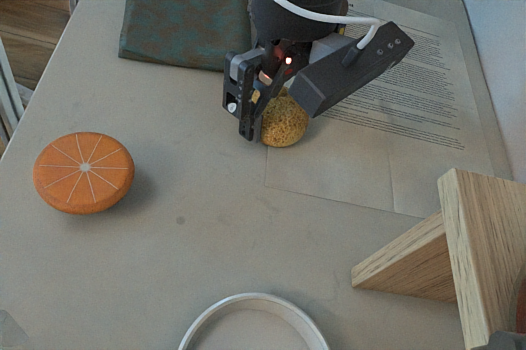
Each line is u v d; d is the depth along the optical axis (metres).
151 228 0.362
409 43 0.358
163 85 0.444
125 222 0.358
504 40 0.599
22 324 0.300
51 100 0.398
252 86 0.357
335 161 0.455
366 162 0.467
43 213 0.343
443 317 0.396
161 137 0.411
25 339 0.295
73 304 0.315
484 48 0.639
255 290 0.359
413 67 0.579
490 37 0.631
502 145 0.547
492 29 0.630
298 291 0.369
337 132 0.478
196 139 0.421
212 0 0.520
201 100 0.448
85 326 0.310
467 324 0.220
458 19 0.677
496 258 0.232
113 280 0.332
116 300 0.325
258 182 0.416
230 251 0.371
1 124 0.800
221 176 0.407
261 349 0.329
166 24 0.479
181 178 0.394
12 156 0.360
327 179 0.440
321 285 0.378
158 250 0.354
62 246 0.334
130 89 0.430
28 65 1.440
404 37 0.360
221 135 0.432
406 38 0.360
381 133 0.497
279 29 0.334
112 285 0.330
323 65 0.312
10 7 1.545
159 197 0.378
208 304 0.342
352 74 0.317
